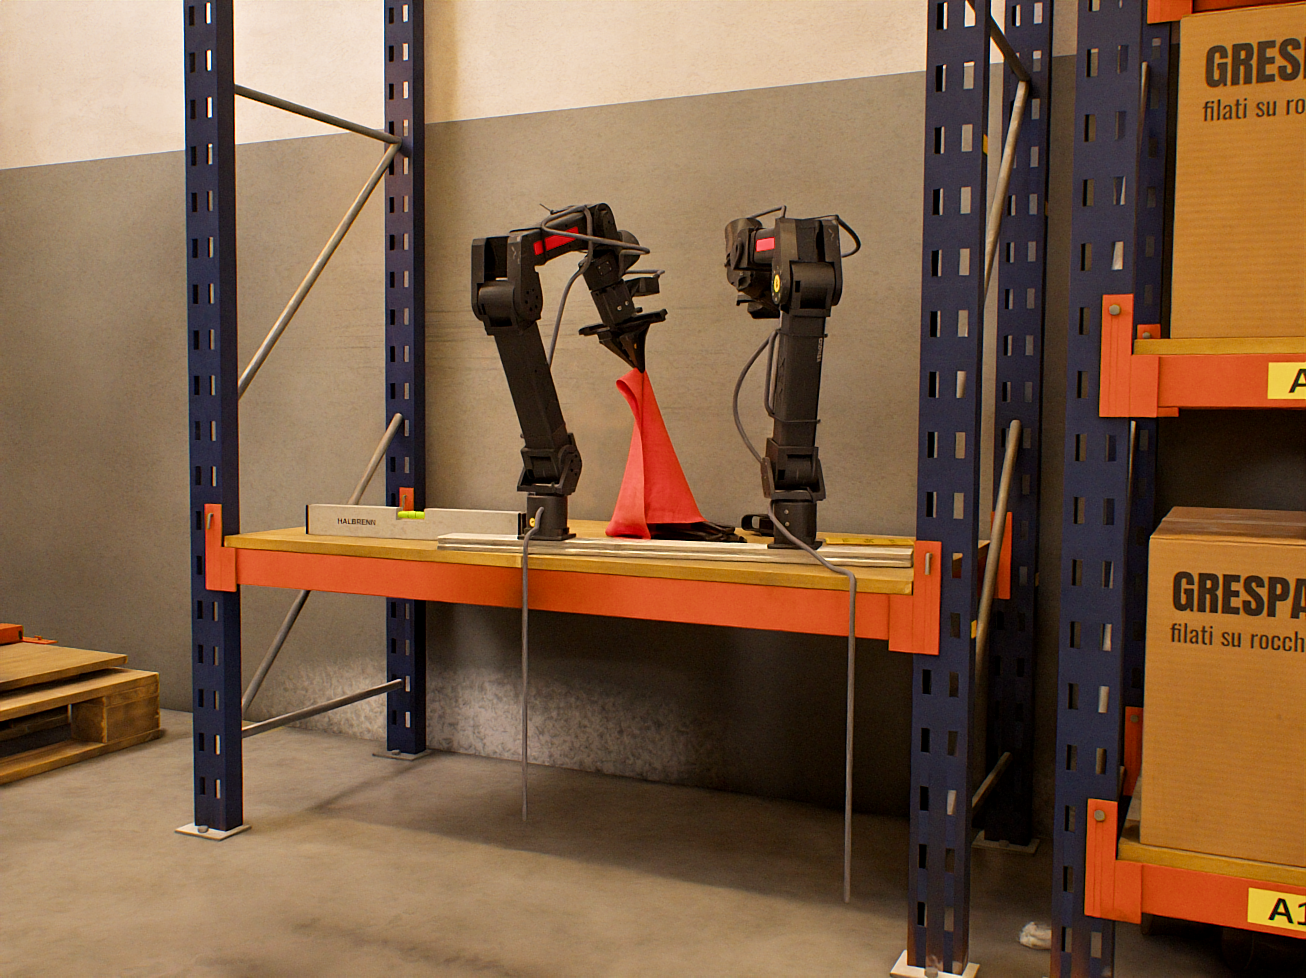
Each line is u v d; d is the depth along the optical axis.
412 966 1.614
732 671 2.355
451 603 2.615
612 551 1.824
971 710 1.588
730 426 2.331
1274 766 1.434
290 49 2.719
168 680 2.967
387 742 2.612
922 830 1.600
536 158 2.476
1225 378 1.426
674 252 2.361
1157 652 1.481
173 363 2.909
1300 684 1.419
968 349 1.545
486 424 2.557
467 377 2.570
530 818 2.203
